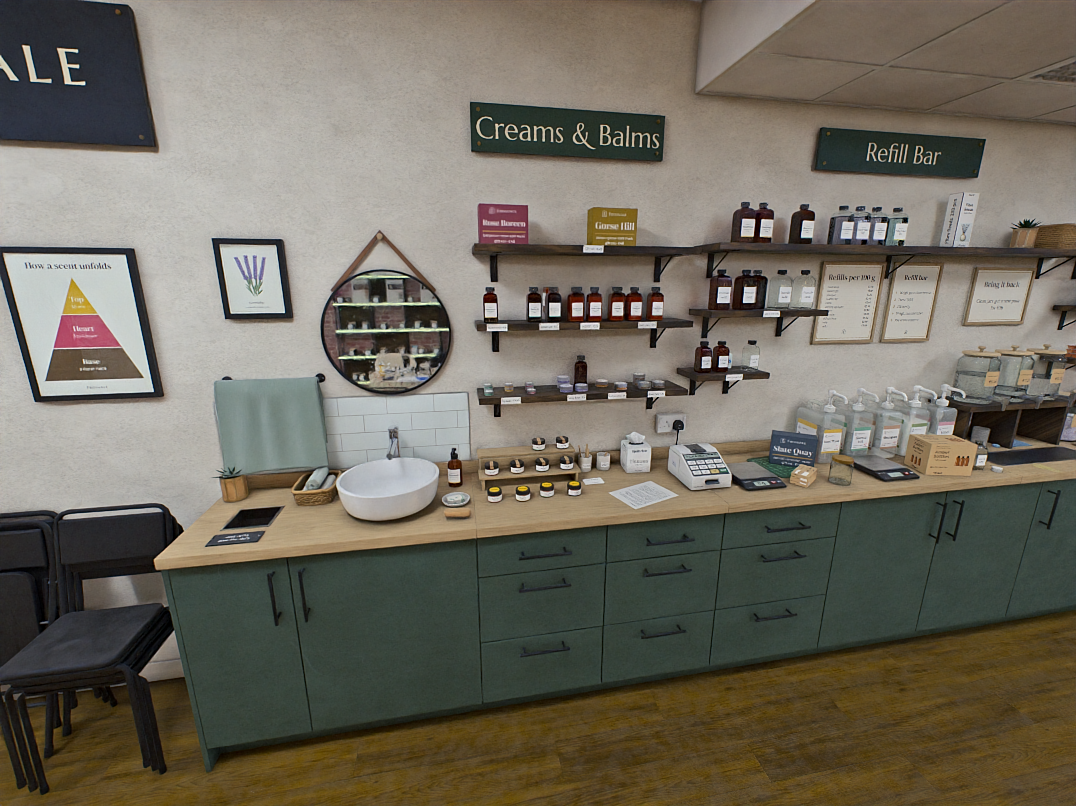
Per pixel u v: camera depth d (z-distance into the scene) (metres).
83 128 1.556
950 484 2.031
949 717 1.914
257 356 1.856
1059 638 2.341
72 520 1.720
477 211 1.812
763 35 1.510
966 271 2.401
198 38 1.585
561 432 2.184
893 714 1.927
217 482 1.941
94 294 1.688
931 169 2.187
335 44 1.662
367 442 2.020
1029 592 2.334
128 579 1.966
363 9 1.653
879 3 1.317
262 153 1.698
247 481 1.948
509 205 1.764
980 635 2.360
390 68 1.711
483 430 2.109
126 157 1.625
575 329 1.874
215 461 1.920
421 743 1.803
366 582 1.638
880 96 1.974
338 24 1.650
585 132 1.858
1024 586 2.316
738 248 1.903
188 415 1.859
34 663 1.487
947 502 2.080
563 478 2.072
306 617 1.581
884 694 2.021
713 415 2.318
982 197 2.316
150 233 1.691
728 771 1.702
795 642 2.106
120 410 1.809
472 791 1.633
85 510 1.730
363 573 1.628
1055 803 1.598
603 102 1.877
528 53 1.785
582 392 1.973
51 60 1.499
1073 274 2.531
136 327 1.738
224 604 1.559
